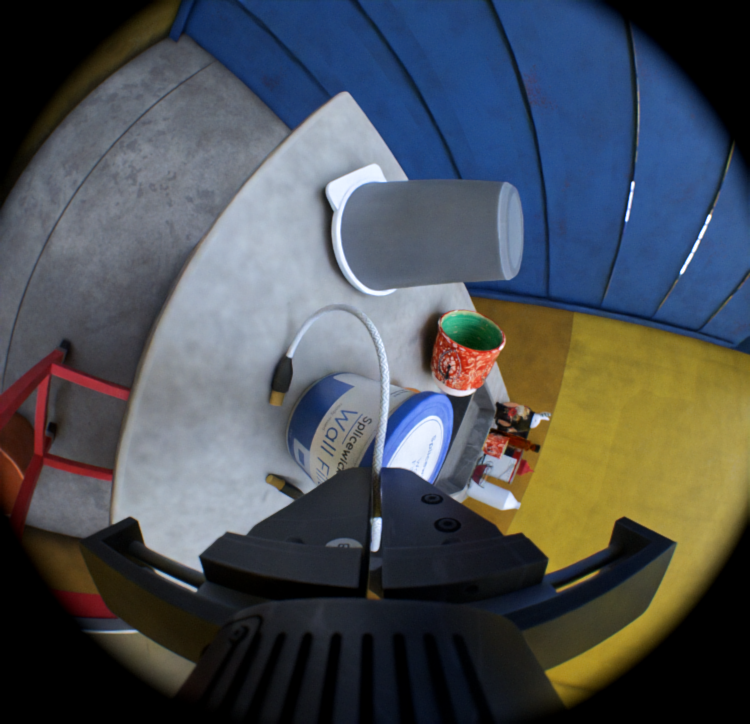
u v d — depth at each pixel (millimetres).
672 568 317
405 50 395
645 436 702
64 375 319
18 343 247
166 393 109
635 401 791
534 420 844
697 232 343
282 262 153
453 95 496
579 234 735
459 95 488
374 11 286
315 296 180
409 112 615
